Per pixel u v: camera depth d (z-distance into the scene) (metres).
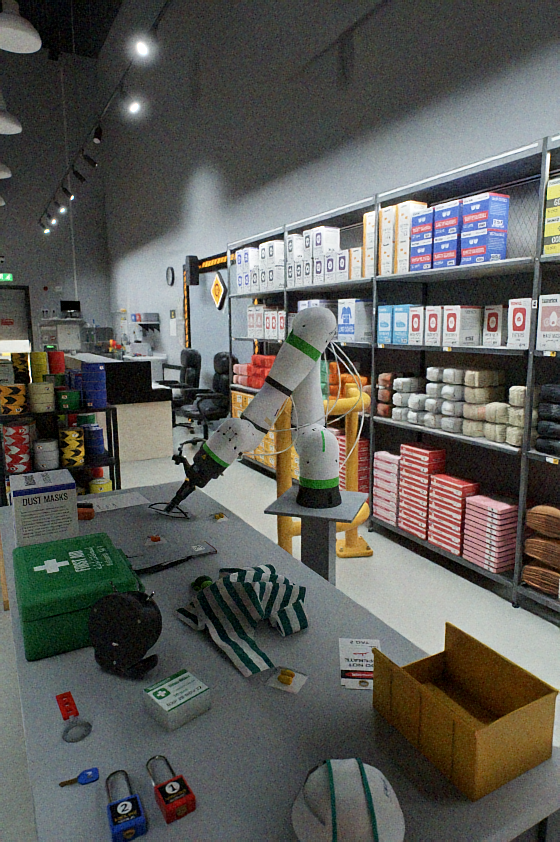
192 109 7.319
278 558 1.392
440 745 0.721
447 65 3.495
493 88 3.212
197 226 7.517
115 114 10.874
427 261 3.163
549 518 2.626
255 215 5.985
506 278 3.209
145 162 9.381
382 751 0.761
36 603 0.957
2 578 3.040
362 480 3.995
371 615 1.117
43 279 11.963
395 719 0.801
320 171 4.831
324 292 4.811
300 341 1.740
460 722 0.679
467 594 2.955
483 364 3.445
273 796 0.689
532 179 2.995
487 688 0.835
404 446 3.478
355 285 4.002
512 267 2.790
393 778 0.716
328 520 1.735
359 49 4.233
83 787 0.705
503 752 0.693
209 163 6.971
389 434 4.307
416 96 3.752
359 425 4.643
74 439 2.902
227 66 6.281
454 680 0.896
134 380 5.745
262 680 0.915
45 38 10.987
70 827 0.649
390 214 3.408
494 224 2.805
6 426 2.760
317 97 4.776
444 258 3.043
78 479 3.800
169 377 8.929
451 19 3.437
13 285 11.704
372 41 4.095
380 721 0.818
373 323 3.622
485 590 2.998
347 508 1.818
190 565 1.355
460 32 3.385
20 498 1.299
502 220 2.828
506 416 2.875
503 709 0.811
